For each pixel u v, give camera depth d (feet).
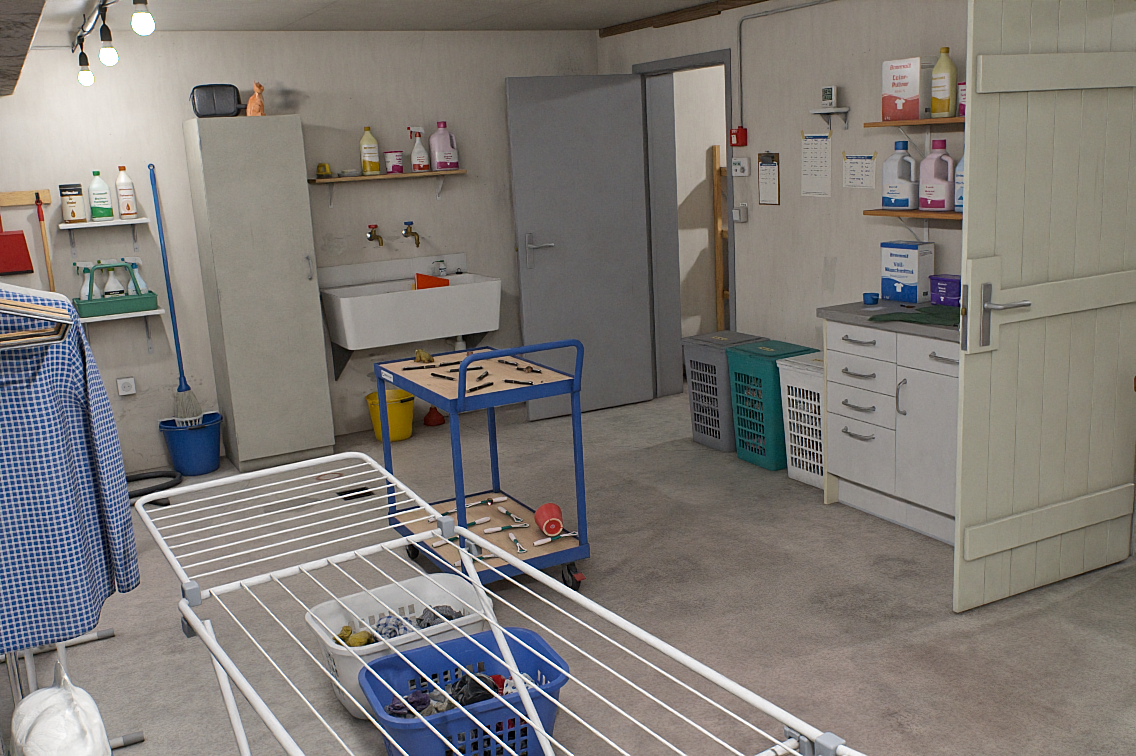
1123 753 9.056
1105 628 11.267
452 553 12.824
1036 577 12.204
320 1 15.688
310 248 18.442
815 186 16.865
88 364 7.124
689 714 10.047
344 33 19.578
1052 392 11.796
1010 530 11.776
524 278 20.326
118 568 7.374
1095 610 11.688
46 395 7.019
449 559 12.642
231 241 17.798
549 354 20.837
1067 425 11.999
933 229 14.882
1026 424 11.697
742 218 18.431
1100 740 9.262
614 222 20.979
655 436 19.454
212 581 13.875
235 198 17.716
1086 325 11.857
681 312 24.145
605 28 21.512
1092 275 11.762
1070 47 11.028
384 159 20.319
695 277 24.169
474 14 18.234
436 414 21.134
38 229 17.736
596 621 12.100
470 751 8.925
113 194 18.188
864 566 13.198
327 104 19.643
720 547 14.062
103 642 12.268
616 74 20.459
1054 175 11.239
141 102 18.159
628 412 21.270
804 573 13.090
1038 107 10.971
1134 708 9.729
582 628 11.945
